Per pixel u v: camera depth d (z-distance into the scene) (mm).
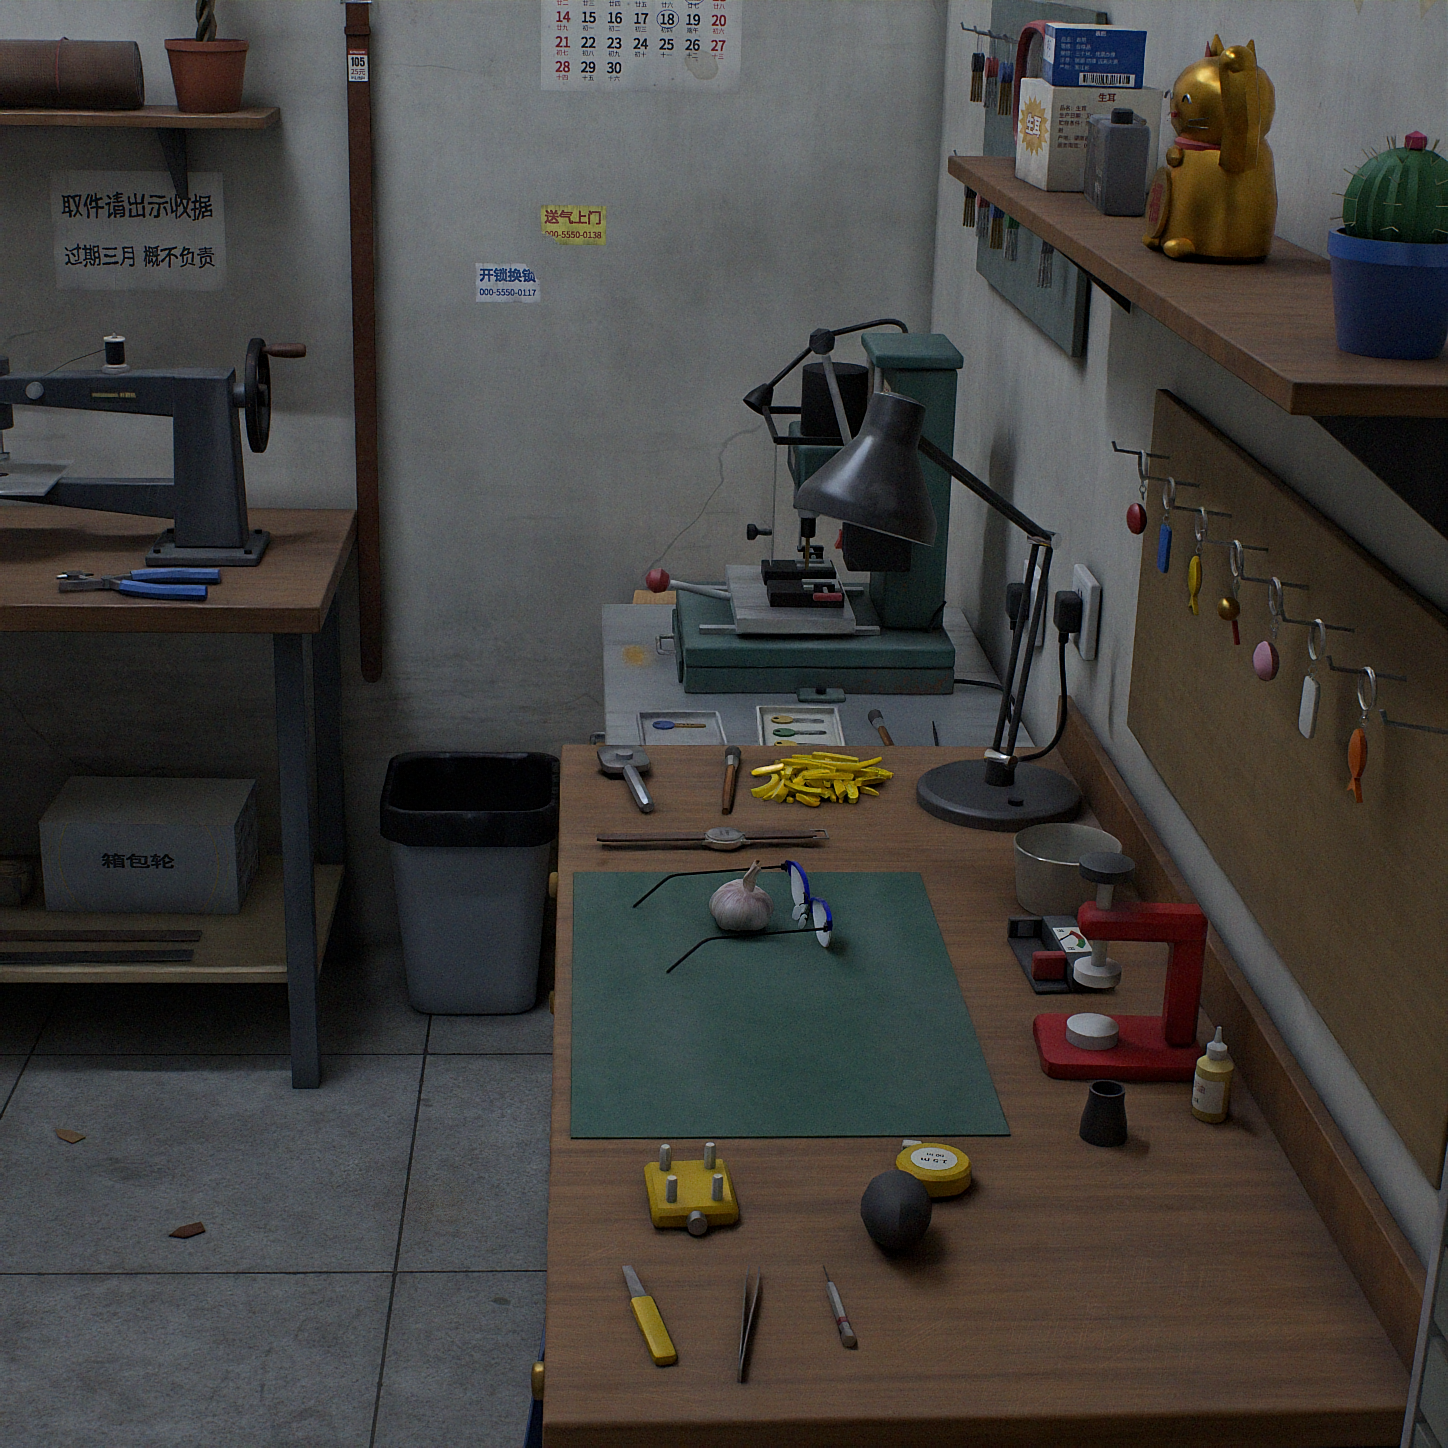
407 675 3717
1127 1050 1818
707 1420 1377
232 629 3105
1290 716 1695
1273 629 1667
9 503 3583
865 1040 1849
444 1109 3342
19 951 3394
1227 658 1863
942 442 2848
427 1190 3128
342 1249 2983
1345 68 1626
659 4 3391
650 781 2396
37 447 3557
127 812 3529
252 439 3227
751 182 3489
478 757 3724
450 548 3651
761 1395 1401
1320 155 1682
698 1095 1755
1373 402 1190
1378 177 1236
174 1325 2811
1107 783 2278
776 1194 1625
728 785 2362
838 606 2906
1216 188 1585
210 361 3529
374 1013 3627
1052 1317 1489
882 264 3542
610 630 3102
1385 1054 1489
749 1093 1760
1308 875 1651
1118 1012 1913
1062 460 2589
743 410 3606
